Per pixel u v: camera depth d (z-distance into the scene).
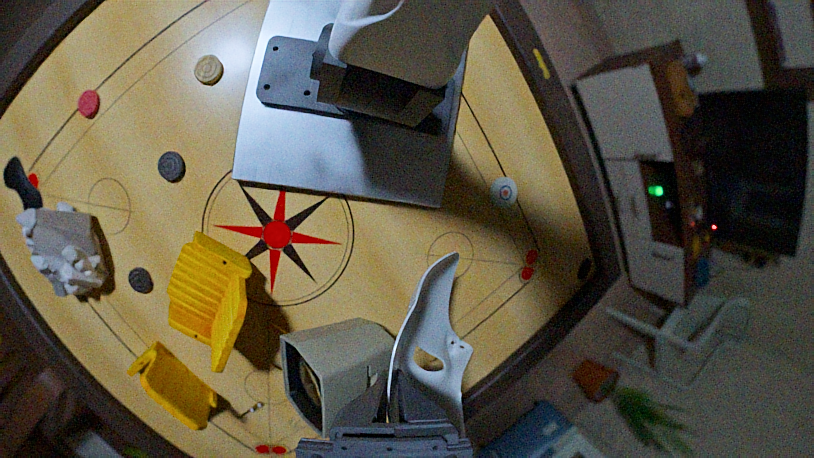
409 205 0.337
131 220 0.242
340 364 0.237
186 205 0.261
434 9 0.091
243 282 0.252
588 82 1.016
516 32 0.318
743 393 0.890
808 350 0.618
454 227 0.360
